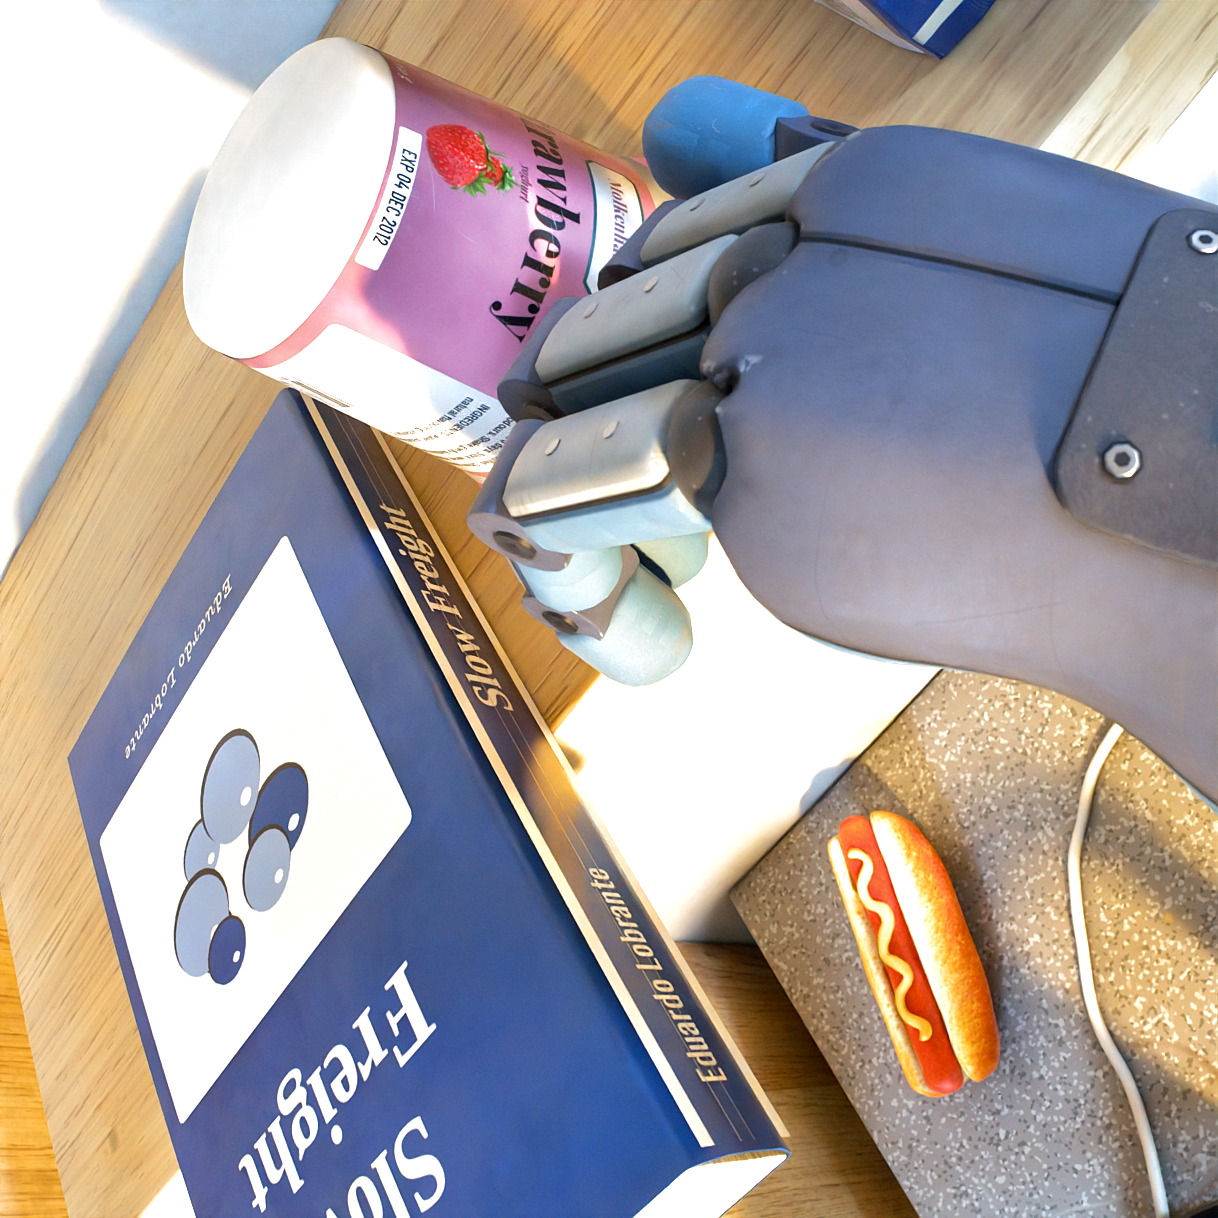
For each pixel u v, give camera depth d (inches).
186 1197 11.43
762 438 4.54
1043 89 7.39
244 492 10.96
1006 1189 24.92
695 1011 7.37
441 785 8.34
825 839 30.03
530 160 8.10
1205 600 3.91
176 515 13.71
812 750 29.04
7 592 16.87
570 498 5.50
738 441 4.62
